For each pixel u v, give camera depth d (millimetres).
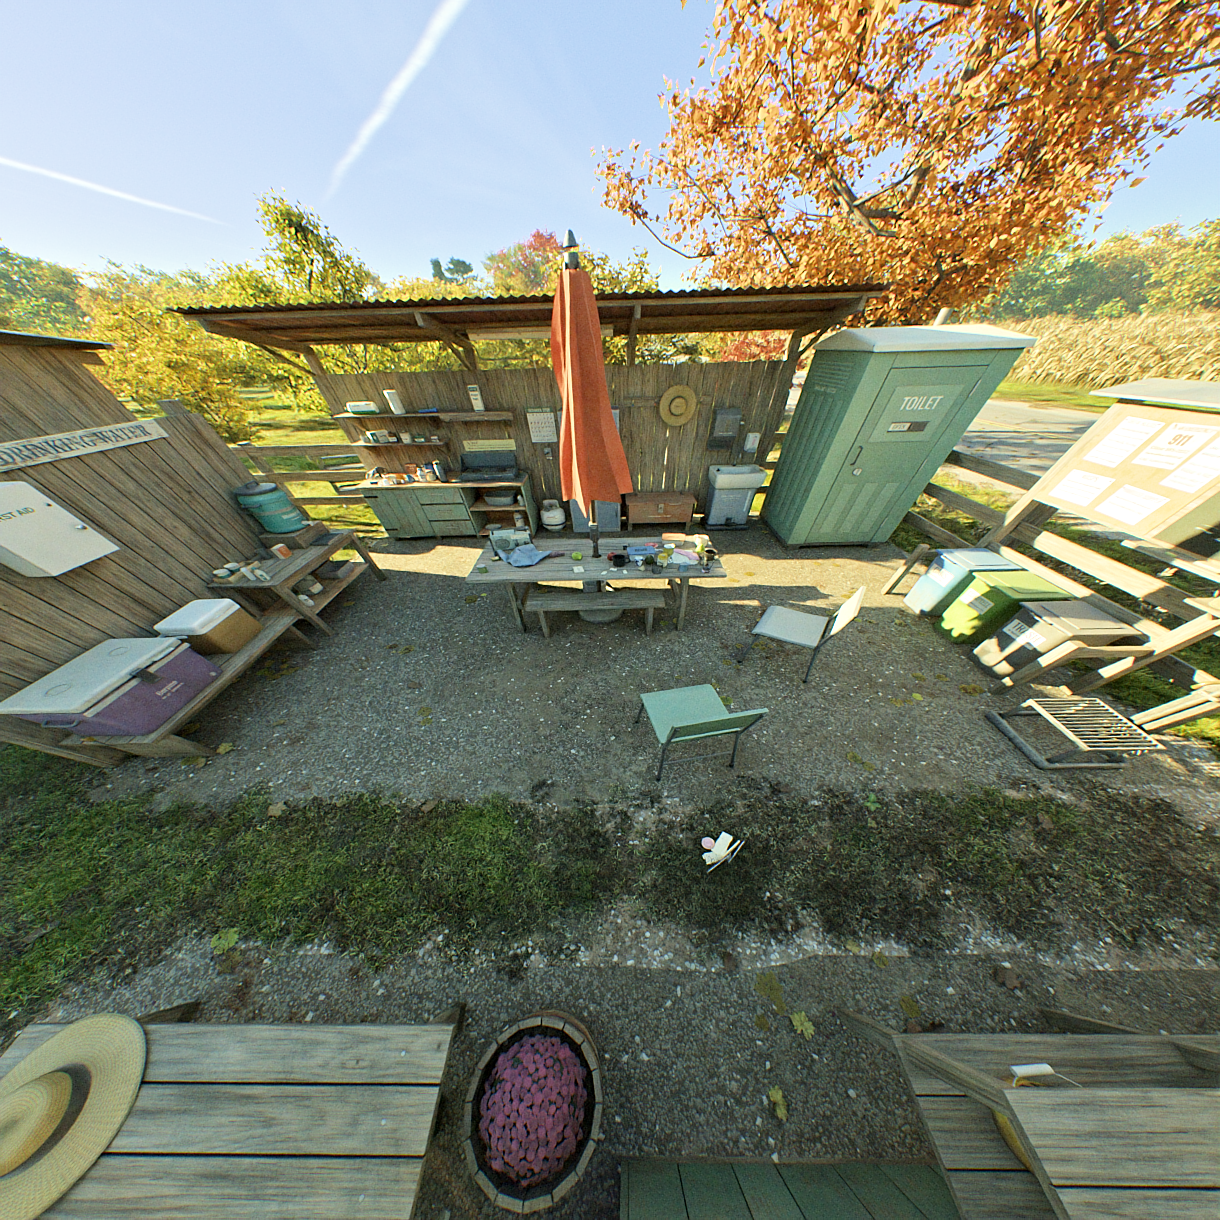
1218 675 2643
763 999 1365
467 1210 1046
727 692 2555
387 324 3051
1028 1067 907
